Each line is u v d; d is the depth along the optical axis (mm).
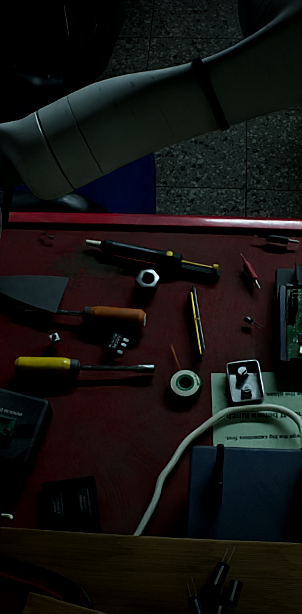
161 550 708
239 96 669
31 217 1389
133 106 674
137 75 680
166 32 2769
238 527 989
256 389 1209
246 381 1216
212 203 2397
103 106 677
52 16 2146
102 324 1269
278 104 682
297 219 1359
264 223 1357
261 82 663
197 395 1209
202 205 2396
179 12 2818
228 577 692
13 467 1141
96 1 1804
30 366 1222
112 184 1855
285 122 2539
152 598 687
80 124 679
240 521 993
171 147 2511
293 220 1357
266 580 689
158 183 2444
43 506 1132
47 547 714
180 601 685
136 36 2767
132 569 701
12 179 746
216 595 685
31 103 2409
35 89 2021
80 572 702
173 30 2773
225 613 665
